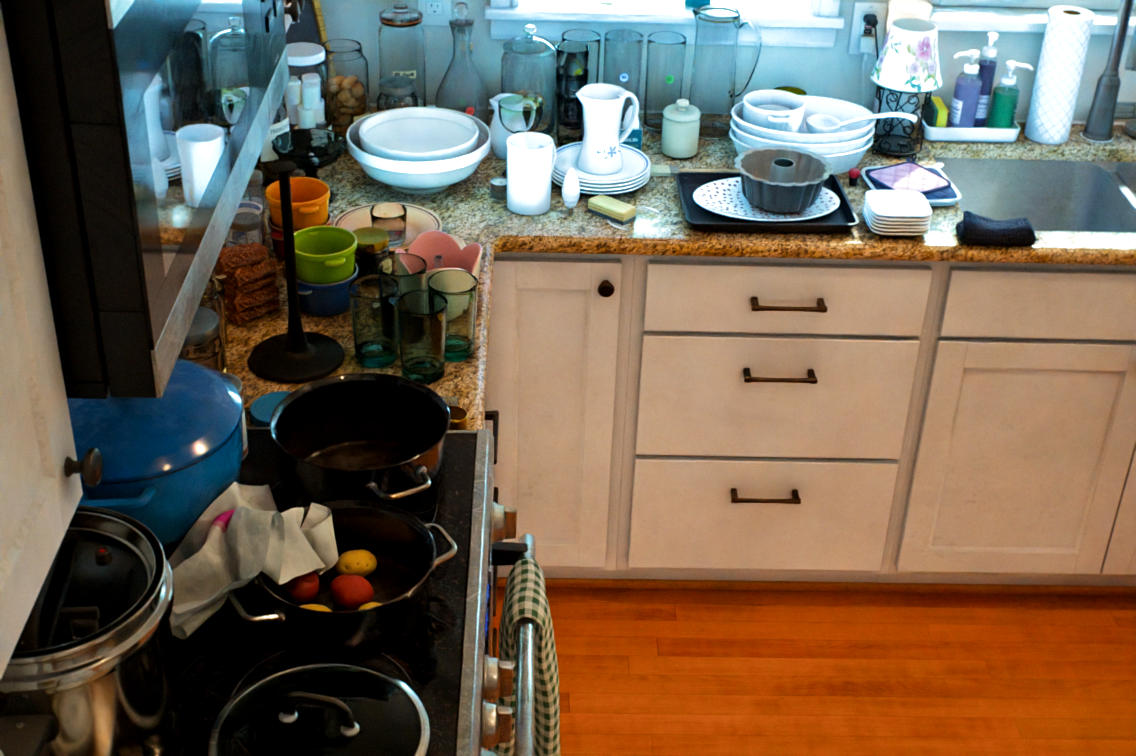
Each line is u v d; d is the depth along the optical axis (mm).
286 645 1793
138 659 1533
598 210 2897
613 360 2974
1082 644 3269
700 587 3383
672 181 3055
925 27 3123
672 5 3282
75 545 1630
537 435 3071
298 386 2344
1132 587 3417
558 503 3161
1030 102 3298
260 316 2524
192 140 1460
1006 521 3207
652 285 2888
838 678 3152
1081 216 3349
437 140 3062
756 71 3329
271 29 1794
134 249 1209
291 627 1767
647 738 2986
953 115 3275
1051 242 2871
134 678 1536
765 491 3146
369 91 3336
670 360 2976
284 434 2058
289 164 2243
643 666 3163
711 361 2979
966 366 2996
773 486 3140
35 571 1196
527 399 3025
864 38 3270
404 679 1761
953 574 3296
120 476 1782
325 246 2566
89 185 1180
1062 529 3221
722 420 3052
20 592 1161
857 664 3190
